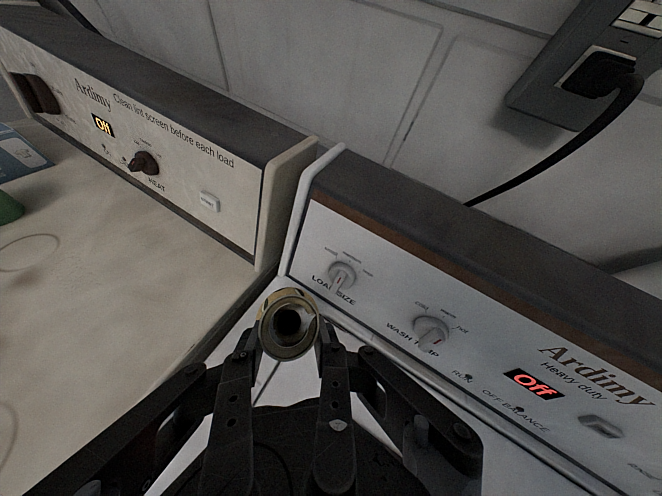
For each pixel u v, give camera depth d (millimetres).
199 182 270
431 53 231
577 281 188
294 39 292
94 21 490
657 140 192
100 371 207
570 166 235
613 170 220
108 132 310
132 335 230
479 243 194
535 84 177
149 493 168
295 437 61
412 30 225
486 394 243
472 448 59
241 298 292
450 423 67
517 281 173
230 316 291
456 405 250
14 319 219
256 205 242
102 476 51
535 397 214
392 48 244
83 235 289
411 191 227
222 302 270
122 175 362
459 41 213
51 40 287
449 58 225
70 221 298
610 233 259
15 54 323
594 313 167
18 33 292
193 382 79
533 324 178
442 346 238
